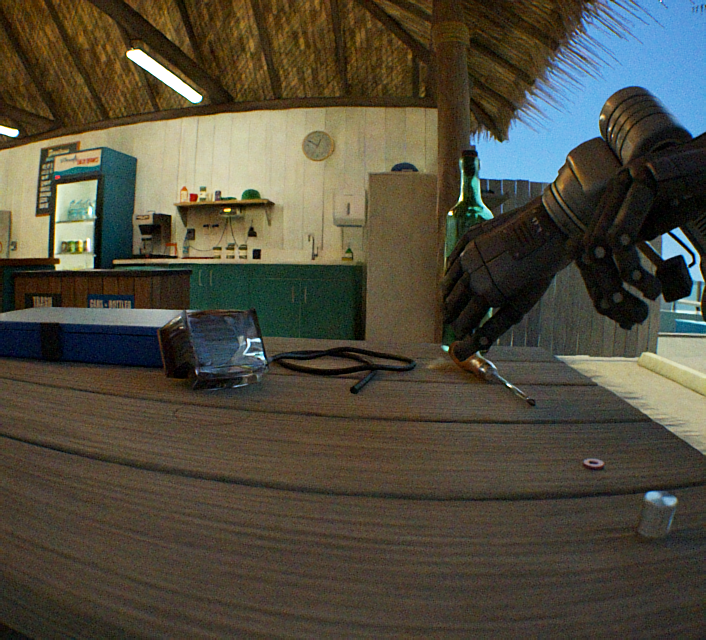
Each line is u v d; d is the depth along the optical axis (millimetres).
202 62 4496
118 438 332
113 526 210
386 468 307
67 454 290
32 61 4403
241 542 211
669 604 138
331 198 4633
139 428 359
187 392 475
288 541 215
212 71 4699
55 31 4058
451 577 184
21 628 152
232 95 4999
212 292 4237
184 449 324
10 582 149
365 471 302
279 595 172
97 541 194
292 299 4108
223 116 4694
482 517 237
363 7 3838
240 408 438
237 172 4728
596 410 424
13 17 3790
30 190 5096
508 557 196
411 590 176
